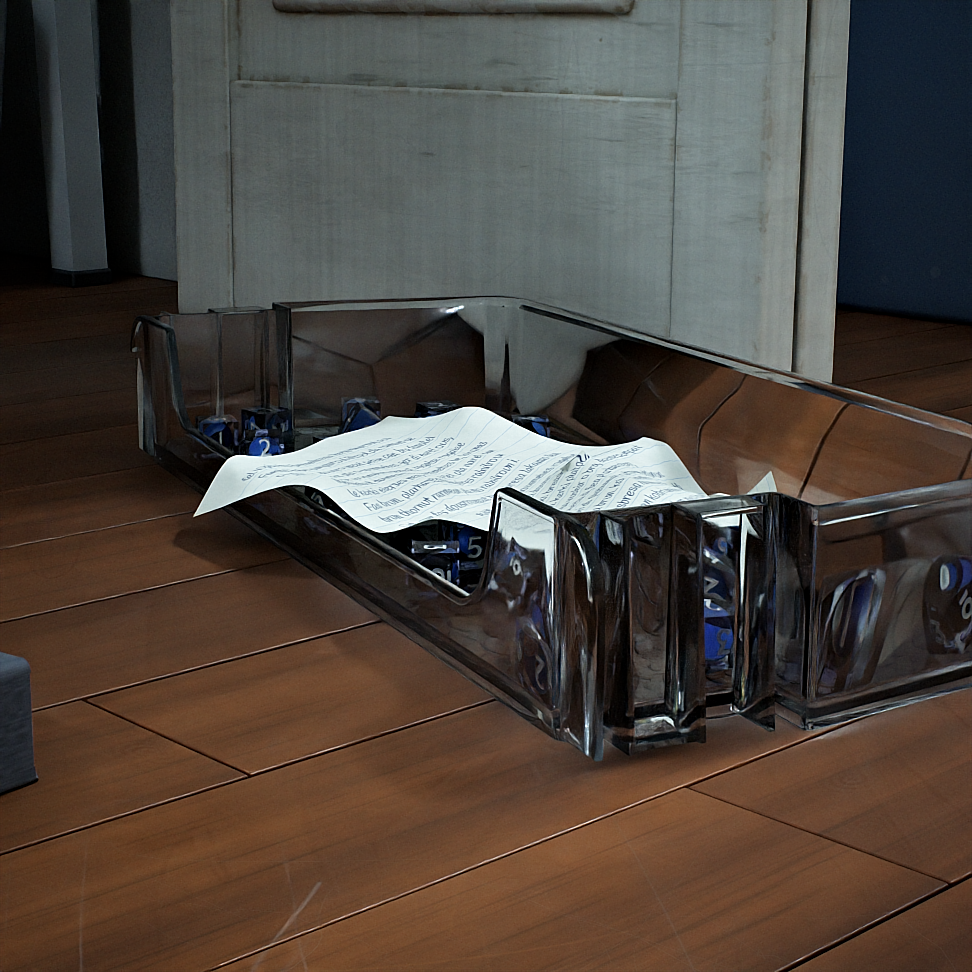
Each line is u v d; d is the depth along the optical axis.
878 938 0.437
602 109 0.982
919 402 1.057
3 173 1.667
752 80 0.915
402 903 0.452
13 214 1.665
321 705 0.582
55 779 0.524
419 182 1.081
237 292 1.206
